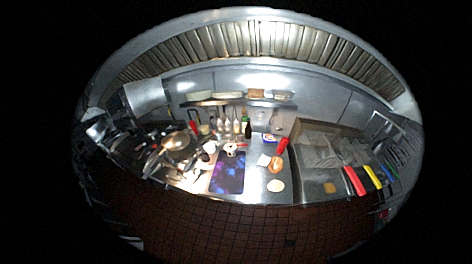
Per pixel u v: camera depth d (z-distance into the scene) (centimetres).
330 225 58.0
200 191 46.5
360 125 72.3
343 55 17.8
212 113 90.0
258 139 88.3
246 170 60.7
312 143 80.5
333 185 46.3
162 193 104.9
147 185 109.5
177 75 60.5
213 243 49.9
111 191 59.4
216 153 72.9
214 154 72.0
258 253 36.7
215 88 72.9
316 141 73.2
